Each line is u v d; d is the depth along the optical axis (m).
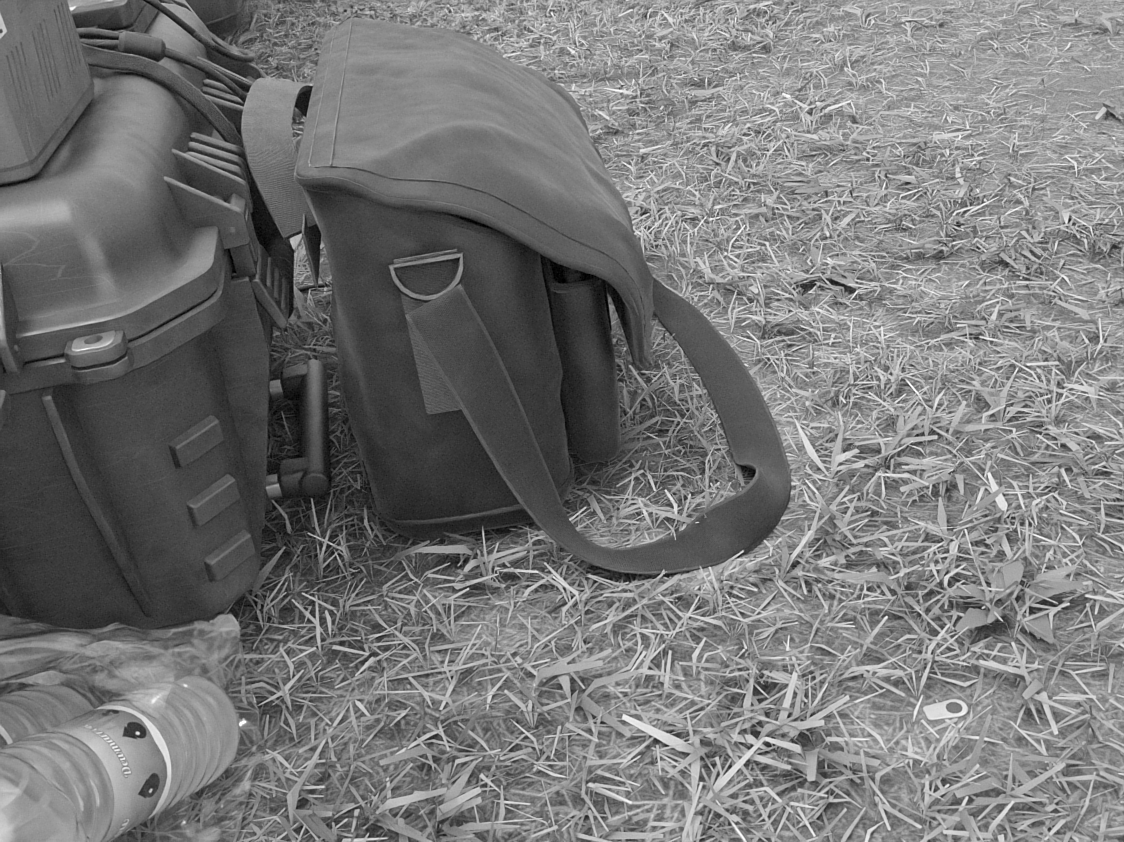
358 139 0.781
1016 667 0.715
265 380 0.796
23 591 0.757
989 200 1.254
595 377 0.856
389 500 0.865
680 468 0.902
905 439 0.897
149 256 0.688
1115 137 1.349
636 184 1.413
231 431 0.788
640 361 0.826
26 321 0.665
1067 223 1.188
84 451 0.702
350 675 0.782
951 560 0.777
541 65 1.801
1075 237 1.161
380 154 0.759
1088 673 0.704
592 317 0.837
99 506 0.709
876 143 1.424
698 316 1.122
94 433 0.711
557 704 0.718
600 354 0.850
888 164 1.347
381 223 0.758
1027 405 0.938
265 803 0.701
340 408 1.069
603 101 1.681
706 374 1.034
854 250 1.198
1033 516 0.827
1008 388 0.934
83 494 0.698
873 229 1.232
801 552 0.826
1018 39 1.675
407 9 2.223
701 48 1.822
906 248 1.155
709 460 0.931
